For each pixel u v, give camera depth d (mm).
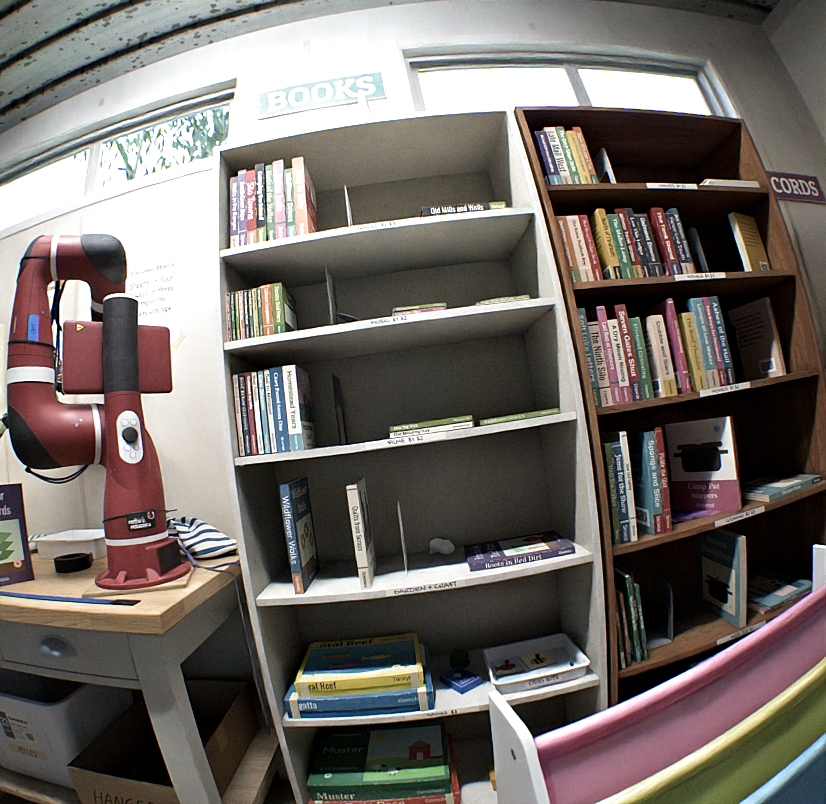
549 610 1136
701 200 1025
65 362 772
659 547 1144
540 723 1095
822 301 1218
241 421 957
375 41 1365
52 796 641
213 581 813
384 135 1054
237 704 974
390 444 916
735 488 903
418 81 1424
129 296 847
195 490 1208
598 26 1362
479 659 1066
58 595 675
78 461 788
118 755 783
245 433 953
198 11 1219
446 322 987
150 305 1271
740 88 1324
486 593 1148
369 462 1195
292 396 958
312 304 1246
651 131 1069
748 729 337
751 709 378
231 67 1371
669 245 969
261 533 1010
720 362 932
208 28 1312
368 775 869
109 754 756
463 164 1230
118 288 899
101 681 619
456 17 1373
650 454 921
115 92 1385
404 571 995
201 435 1225
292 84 1350
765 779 322
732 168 1084
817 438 926
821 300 1218
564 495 1041
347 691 879
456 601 1148
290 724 852
